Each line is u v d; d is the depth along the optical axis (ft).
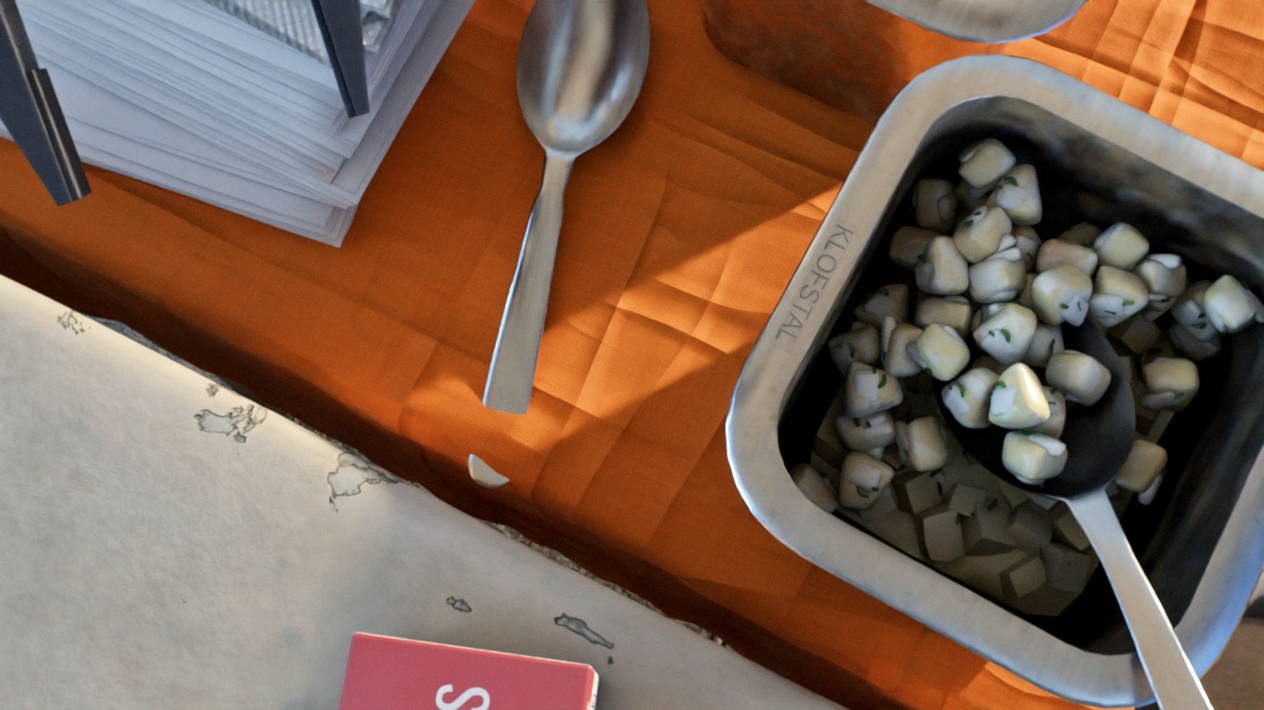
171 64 1.938
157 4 1.839
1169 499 1.735
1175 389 1.680
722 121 2.141
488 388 2.036
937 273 1.657
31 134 1.211
